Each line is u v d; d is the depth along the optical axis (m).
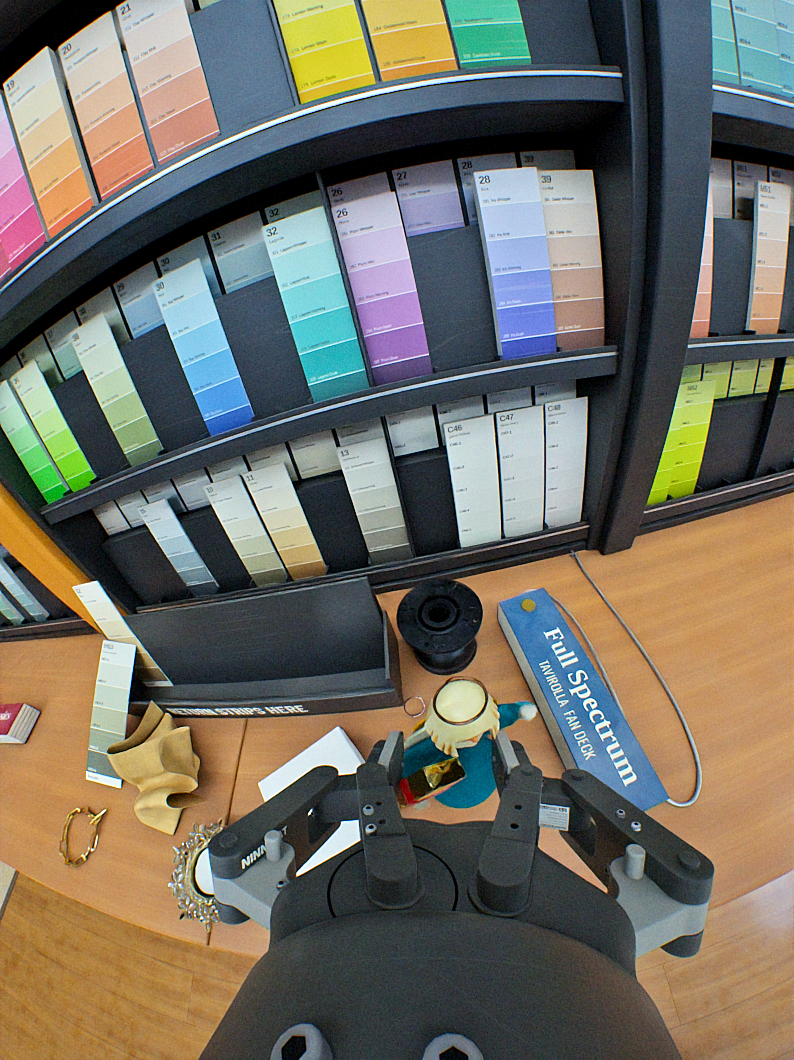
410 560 0.367
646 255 0.168
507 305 0.215
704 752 0.173
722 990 0.239
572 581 0.337
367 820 0.074
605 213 0.173
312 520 0.358
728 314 0.208
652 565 0.319
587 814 0.082
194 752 0.274
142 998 0.384
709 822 0.139
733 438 0.301
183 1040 0.320
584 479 0.334
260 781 0.245
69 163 0.123
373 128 0.133
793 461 0.311
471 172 0.184
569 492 0.341
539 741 0.225
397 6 0.091
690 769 0.169
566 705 0.213
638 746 0.174
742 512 0.330
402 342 0.239
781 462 0.315
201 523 0.357
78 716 0.325
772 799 0.129
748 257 0.178
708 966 0.284
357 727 0.272
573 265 0.202
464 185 0.189
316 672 0.316
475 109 0.124
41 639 0.474
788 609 0.221
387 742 0.136
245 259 0.216
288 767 0.231
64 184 0.130
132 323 0.234
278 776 0.226
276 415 0.252
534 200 0.172
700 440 0.302
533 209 0.176
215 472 0.346
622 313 0.201
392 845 0.062
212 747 0.277
